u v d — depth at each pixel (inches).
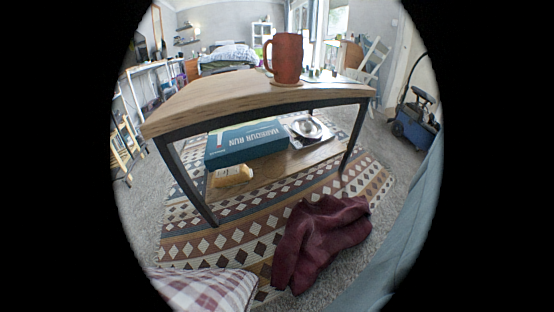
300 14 114.41
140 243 10.14
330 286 10.41
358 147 31.35
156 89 65.89
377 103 55.73
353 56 46.52
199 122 8.13
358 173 24.11
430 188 4.40
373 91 14.15
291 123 26.98
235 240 15.03
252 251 14.11
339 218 14.65
